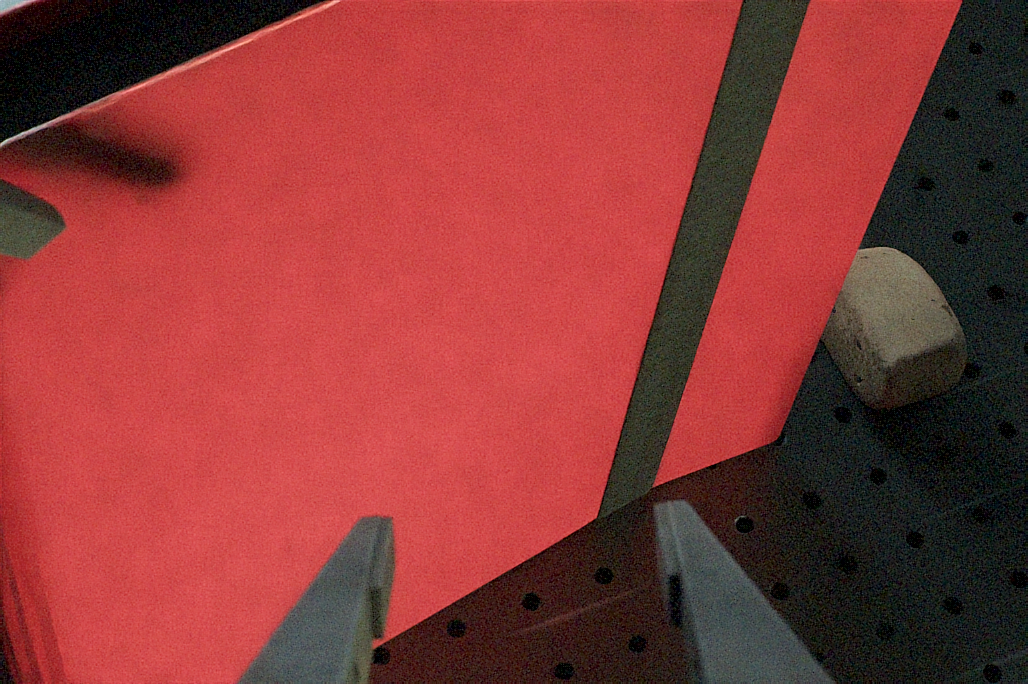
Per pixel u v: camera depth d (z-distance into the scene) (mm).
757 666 271
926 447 694
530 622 644
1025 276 736
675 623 314
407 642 636
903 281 687
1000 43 793
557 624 645
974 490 687
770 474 681
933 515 680
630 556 660
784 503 676
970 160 761
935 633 657
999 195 754
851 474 685
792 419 694
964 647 656
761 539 668
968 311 725
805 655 274
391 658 633
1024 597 668
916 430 697
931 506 682
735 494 676
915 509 681
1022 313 727
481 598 647
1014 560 675
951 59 786
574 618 646
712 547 319
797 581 662
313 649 284
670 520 333
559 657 639
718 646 278
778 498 677
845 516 676
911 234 740
